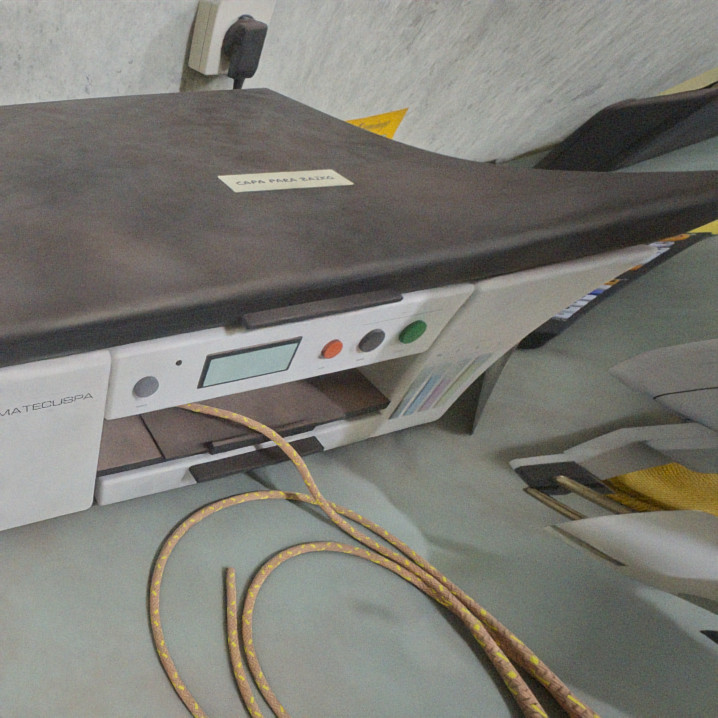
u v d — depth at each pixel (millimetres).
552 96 754
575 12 687
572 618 317
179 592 321
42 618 311
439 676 288
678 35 755
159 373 274
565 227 285
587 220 287
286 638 299
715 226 603
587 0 683
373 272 266
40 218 303
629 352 479
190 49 563
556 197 306
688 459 298
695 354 307
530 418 424
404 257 272
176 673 282
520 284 306
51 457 300
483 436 410
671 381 304
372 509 362
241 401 368
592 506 369
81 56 540
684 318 508
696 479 374
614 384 452
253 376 297
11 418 267
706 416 293
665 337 491
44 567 334
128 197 322
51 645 299
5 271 261
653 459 307
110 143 391
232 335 270
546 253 291
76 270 261
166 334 256
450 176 343
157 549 342
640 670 305
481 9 642
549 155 741
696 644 318
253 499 367
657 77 788
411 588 320
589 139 722
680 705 298
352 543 343
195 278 255
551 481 309
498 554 339
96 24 522
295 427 341
